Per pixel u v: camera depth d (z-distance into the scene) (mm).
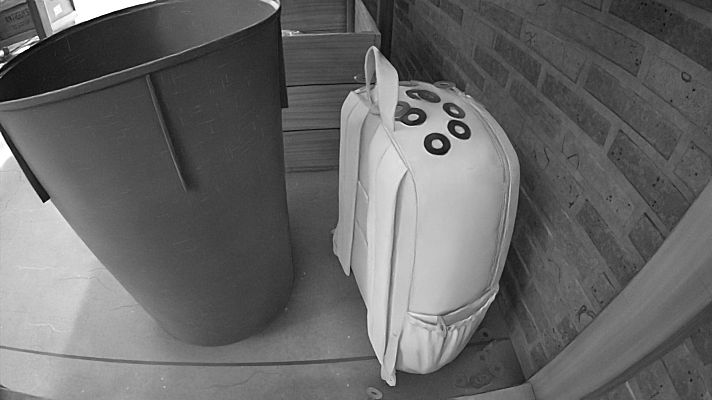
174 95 241
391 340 459
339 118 767
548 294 434
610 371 210
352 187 448
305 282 627
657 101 243
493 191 320
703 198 140
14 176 852
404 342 431
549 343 427
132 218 293
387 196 320
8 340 477
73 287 585
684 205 222
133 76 209
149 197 284
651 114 250
